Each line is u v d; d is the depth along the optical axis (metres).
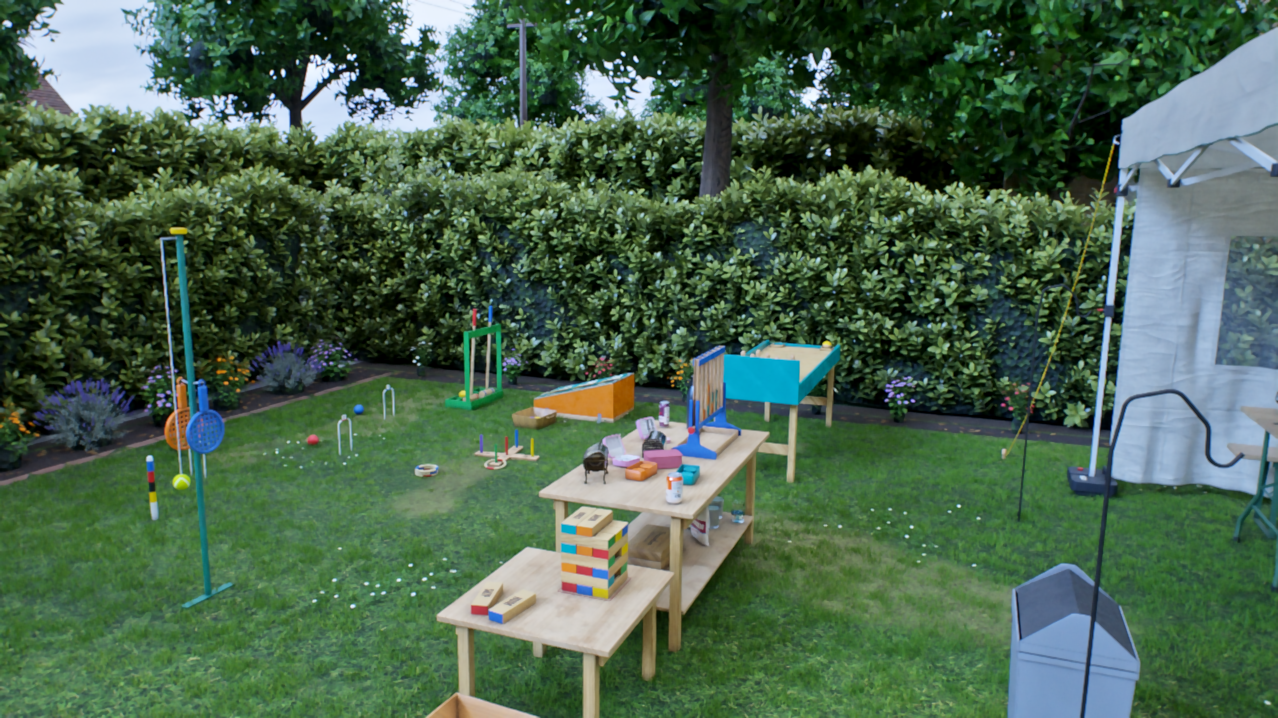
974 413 7.345
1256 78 2.620
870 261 7.399
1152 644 3.529
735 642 3.528
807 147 13.766
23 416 6.257
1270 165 2.475
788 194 7.613
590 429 6.811
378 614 3.733
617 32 7.921
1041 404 7.063
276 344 8.415
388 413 7.172
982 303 7.104
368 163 10.390
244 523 4.739
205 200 7.586
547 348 8.573
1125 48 8.963
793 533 4.705
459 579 4.087
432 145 16.028
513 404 7.620
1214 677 3.305
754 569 4.235
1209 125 3.123
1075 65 8.975
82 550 4.373
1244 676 3.279
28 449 6.128
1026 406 7.165
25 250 6.204
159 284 7.158
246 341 7.979
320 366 8.250
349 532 4.648
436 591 3.958
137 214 6.945
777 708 3.070
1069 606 2.481
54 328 6.306
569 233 8.334
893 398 7.089
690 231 7.867
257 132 15.891
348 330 9.353
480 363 9.034
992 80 9.335
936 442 6.548
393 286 9.180
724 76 8.886
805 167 13.563
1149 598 3.968
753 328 7.830
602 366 8.015
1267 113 2.475
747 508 4.519
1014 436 6.725
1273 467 4.685
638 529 4.308
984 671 3.329
